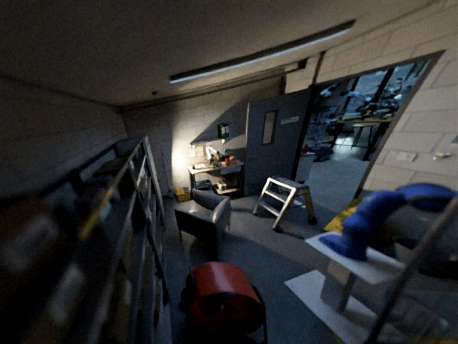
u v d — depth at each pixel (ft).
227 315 4.215
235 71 6.177
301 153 10.248
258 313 4.430
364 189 6.973
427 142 5.546
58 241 1.375
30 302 0.896
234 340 4.711
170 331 5.011
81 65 2.533
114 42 2.032
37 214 1.228
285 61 7.167
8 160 2.305
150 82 4.624
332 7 2.940
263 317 4.156
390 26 5.894
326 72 7.459
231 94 9.706
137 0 1.460
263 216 8.869
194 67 4.049
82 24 1.625
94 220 1.620
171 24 1.915
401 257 6.008
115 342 1.869
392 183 6.287
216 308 4.669
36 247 1.190
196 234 7.082
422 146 5.625
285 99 8.248
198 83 6.926
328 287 4.996
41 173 2.779
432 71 5.339
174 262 7.219
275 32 3.161
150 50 2.463
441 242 5.840
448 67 5.162
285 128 8.853
